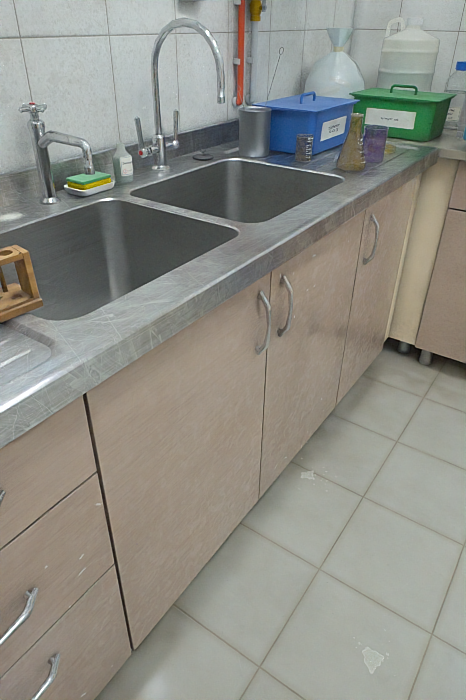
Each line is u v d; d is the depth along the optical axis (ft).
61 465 2.371
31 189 3.876
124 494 2.879
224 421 3.632
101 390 2.435
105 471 2.664
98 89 4.135
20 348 2.204
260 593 4.301
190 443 3.323
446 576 4.449
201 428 3.382
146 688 3.686
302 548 4.669
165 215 3.752
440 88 7.058
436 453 5.706
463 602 4.253
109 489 2.745
